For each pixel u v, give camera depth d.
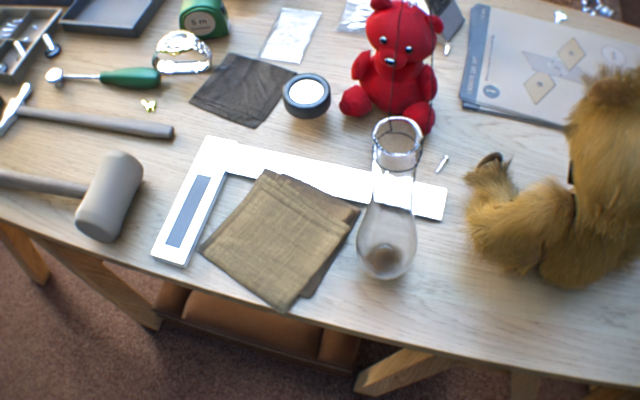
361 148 0.665
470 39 0.742
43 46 0.854
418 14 0.579
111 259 0.622
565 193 0.444
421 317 0.541
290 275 0.572
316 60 0.756
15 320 1.275
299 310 0.561
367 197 0.618
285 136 0.688
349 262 0.585
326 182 0.635
